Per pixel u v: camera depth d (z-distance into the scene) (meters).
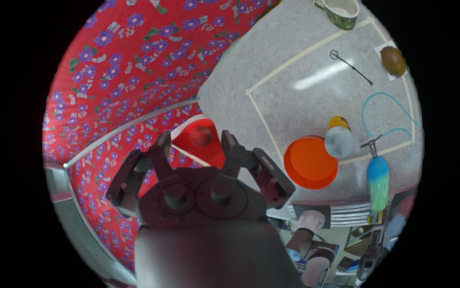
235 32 0.291
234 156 0.094
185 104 0.664
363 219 0.172
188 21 0.173
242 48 0.353
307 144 0.347
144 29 0.123
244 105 0.479
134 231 0.336
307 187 0.359
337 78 0.194
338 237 0.950
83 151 0.237
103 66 0.118
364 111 0.164
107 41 0.068
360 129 0.191
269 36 0.263
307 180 0.383
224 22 0.224
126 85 0.256
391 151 0.100
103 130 0.326
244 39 0.326
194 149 0.136
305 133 0.341
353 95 0.176
